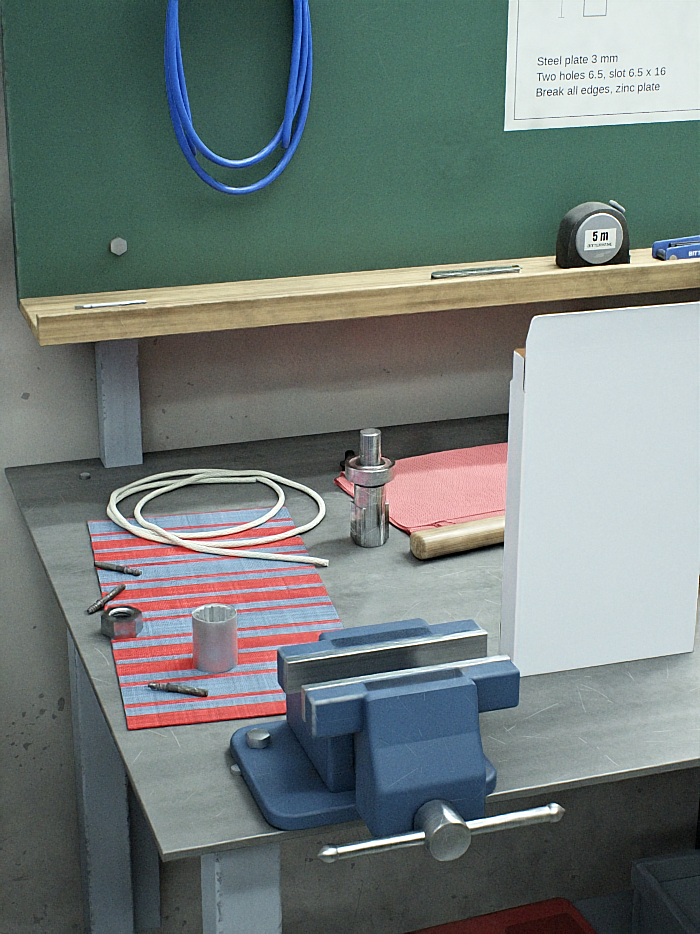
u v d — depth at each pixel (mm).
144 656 1429
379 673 1179
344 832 2134
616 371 1333
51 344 1624
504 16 1783
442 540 1609
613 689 1384
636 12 1827
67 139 1686
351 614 1509
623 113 1861
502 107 1816
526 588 1376
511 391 1340
